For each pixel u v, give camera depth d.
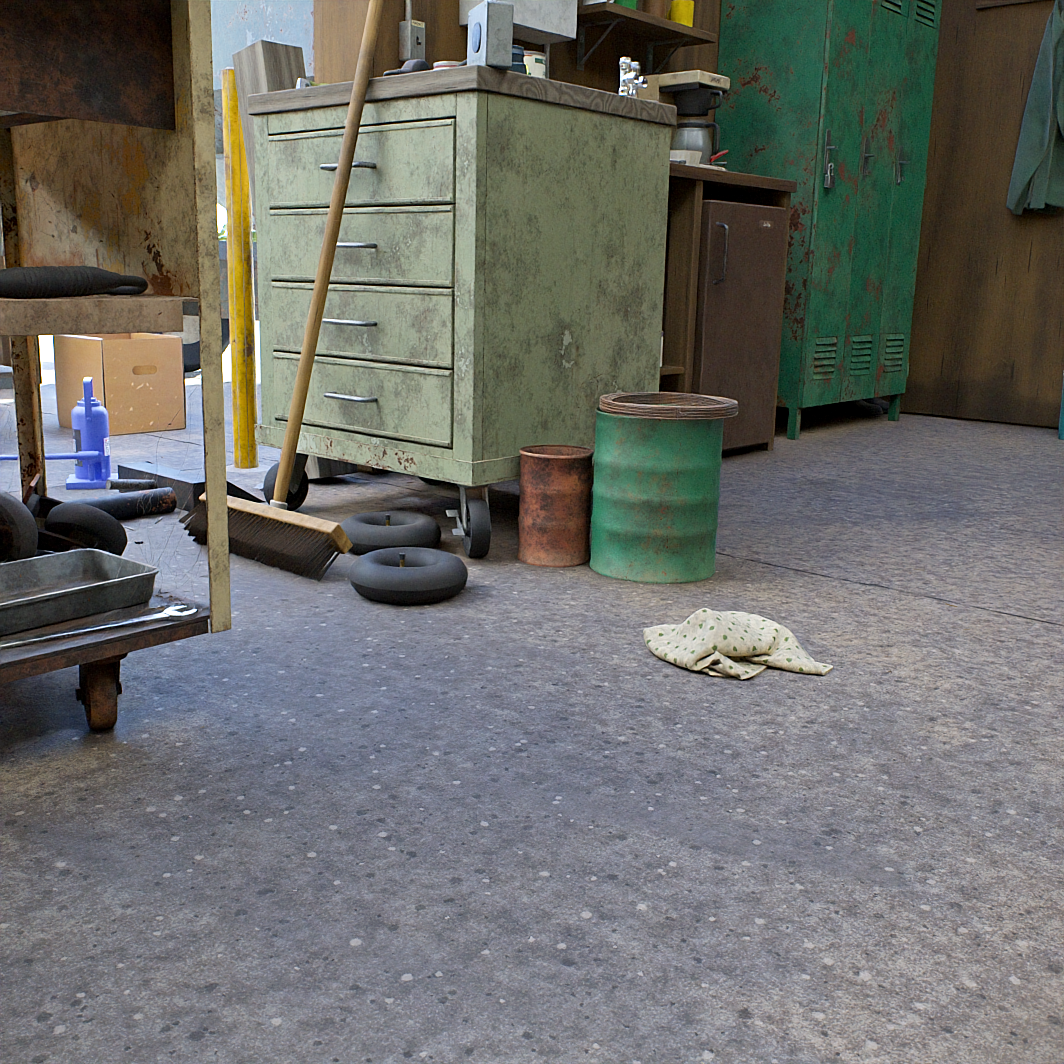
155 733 1.507
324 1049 0.908
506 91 2.275
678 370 3.594
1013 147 4.810
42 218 1.708
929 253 5.109
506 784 1.383
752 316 3.808
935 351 5.156
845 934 1.085
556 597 2.181
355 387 2.592
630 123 2.592
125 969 1.004
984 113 4.867
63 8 1.317
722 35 4.317
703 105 3.809
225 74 3.200
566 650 1.878
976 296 5.001
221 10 5.036
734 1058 0.909
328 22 3.235
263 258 2.754
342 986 0.988
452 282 2.344
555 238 2.466
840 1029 0.948
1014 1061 0.914
